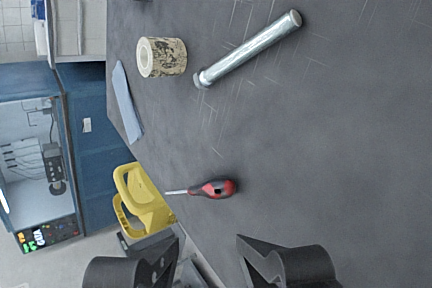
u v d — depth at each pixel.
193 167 0.354
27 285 2.109
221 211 0.320
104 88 1.831
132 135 0.533
